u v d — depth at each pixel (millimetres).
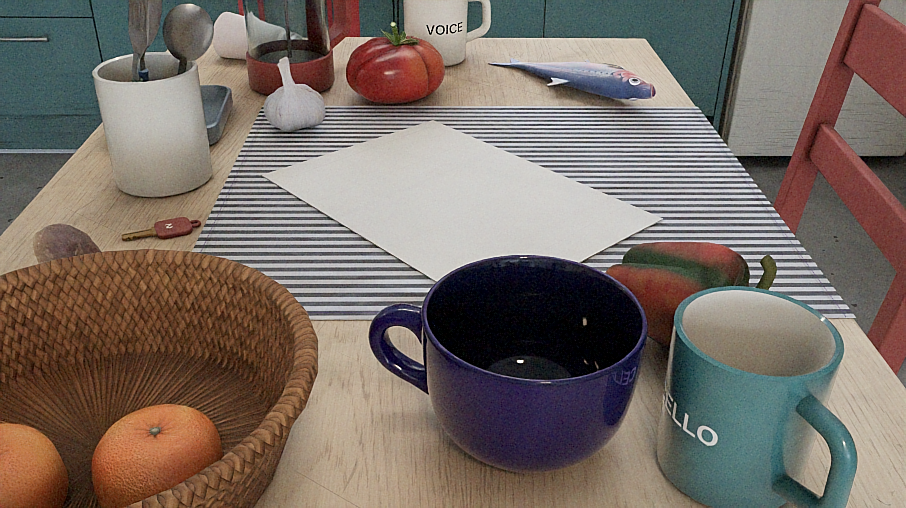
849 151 1034
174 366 521
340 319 592
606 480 464
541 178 788
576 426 423
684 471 446
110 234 693
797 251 681
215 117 904
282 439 416
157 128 717
